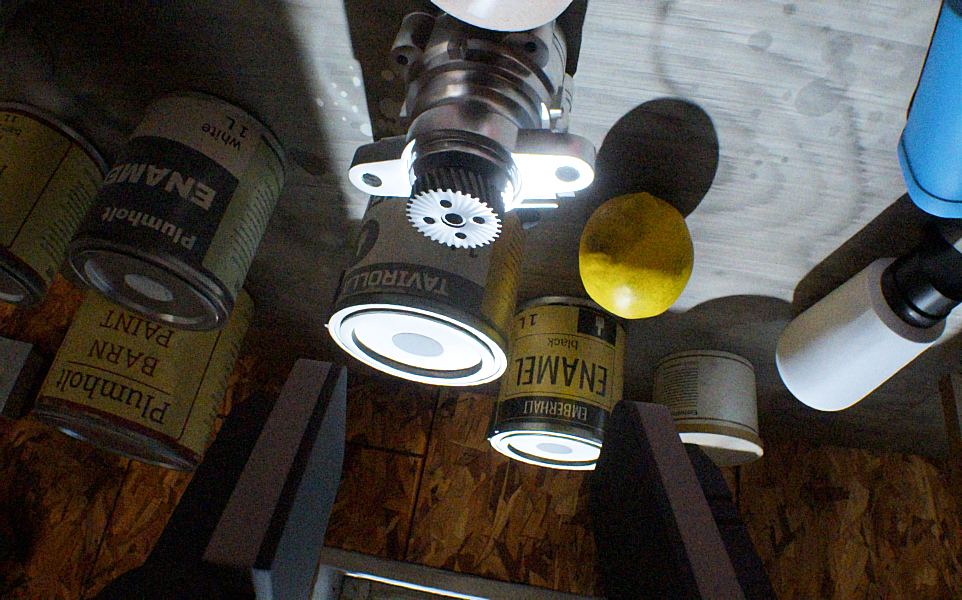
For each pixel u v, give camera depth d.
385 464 0.750
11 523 0.713
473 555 0.693
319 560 0.689
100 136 0.432
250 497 0.059
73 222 0.435
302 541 0.066
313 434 0.069
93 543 0.702
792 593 0.654
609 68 0.304
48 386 0.484
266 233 0.518
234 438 0.071
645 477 0.072
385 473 0.744
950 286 0.322
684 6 0.264
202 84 0.366
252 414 0.076
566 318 0.503
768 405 0.650
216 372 0.561
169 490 0.737
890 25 0.246
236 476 0.066
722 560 0.060
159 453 0.499
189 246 0.333
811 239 0.390
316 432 0.069
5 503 0.726
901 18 0.241
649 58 0.293
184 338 0.529
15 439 0.772
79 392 0.472
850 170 0.328
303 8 0.303
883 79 0.271
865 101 0.285
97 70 0.367
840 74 0.275
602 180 0.381
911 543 0.670
